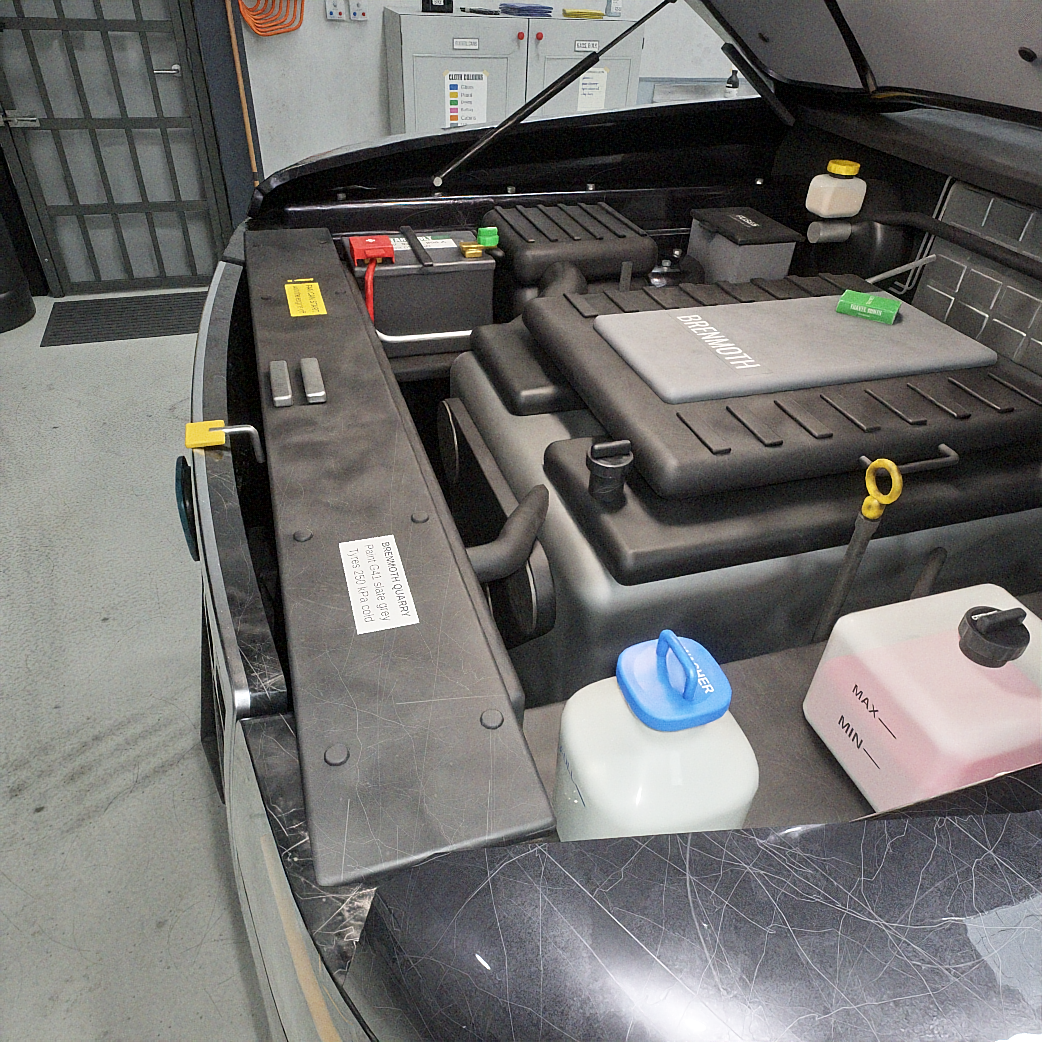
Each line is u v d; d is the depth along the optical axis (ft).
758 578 3.002
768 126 6.352
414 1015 1.205
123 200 13.161
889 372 3.469
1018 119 3.721
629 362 3.451
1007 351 4.593
